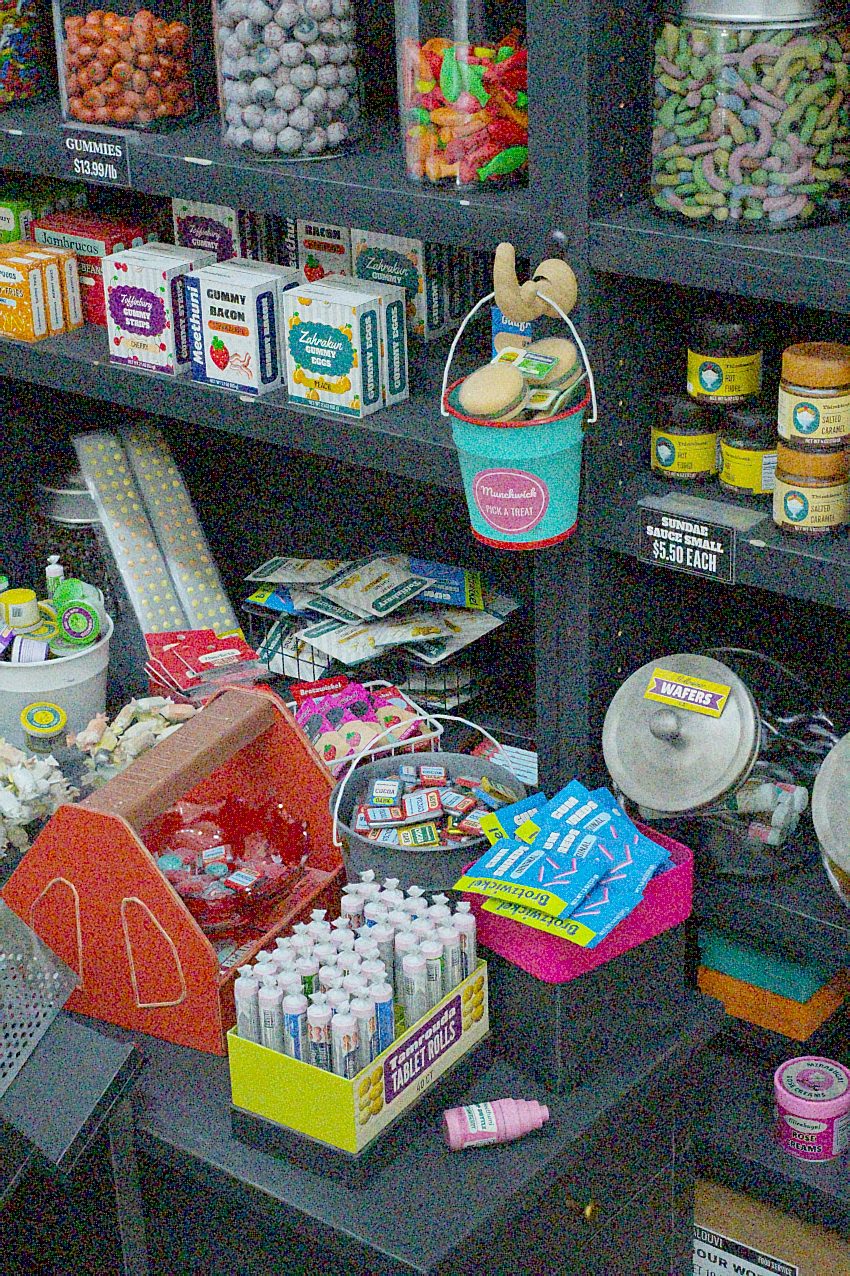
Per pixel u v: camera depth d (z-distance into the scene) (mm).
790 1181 2011
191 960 1884
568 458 1791
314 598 2368
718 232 1727
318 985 1779
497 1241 1781
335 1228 1713
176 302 2134
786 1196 2021
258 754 2101
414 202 1877
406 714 2211
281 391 2104
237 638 2403
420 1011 1783
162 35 2100
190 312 2109
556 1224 1855
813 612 2151
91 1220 1993
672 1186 2021
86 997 1968
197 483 2643
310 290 2034
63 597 2293
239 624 2566
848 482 1766
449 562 2431
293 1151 1773
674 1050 1908
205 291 2087
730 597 2117
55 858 1916
